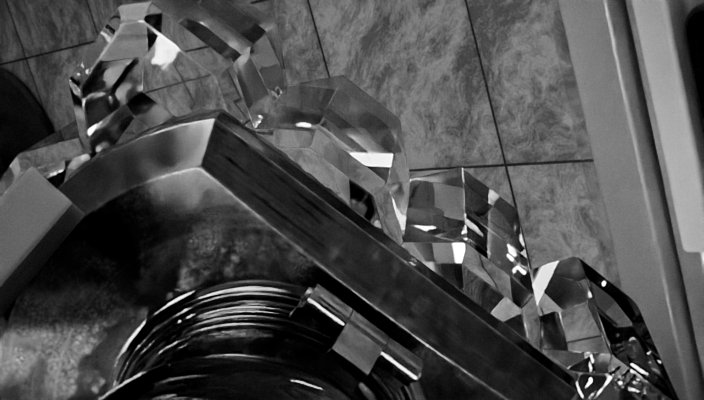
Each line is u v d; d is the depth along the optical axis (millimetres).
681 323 400
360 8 1737
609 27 370
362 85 1797
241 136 104
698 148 335
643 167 383
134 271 104
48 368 109
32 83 2541
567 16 380
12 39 2530
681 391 405
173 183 102
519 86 1577
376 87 1776
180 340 99
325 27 1807
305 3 1819
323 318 97
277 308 101
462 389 105
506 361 107
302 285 103
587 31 377
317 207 104
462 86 1651
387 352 98
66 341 107
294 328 98
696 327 402
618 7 373
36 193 95
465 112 1665
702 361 406
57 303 106
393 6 1687
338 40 1797
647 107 383
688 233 346
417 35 1675
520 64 1562
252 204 102
